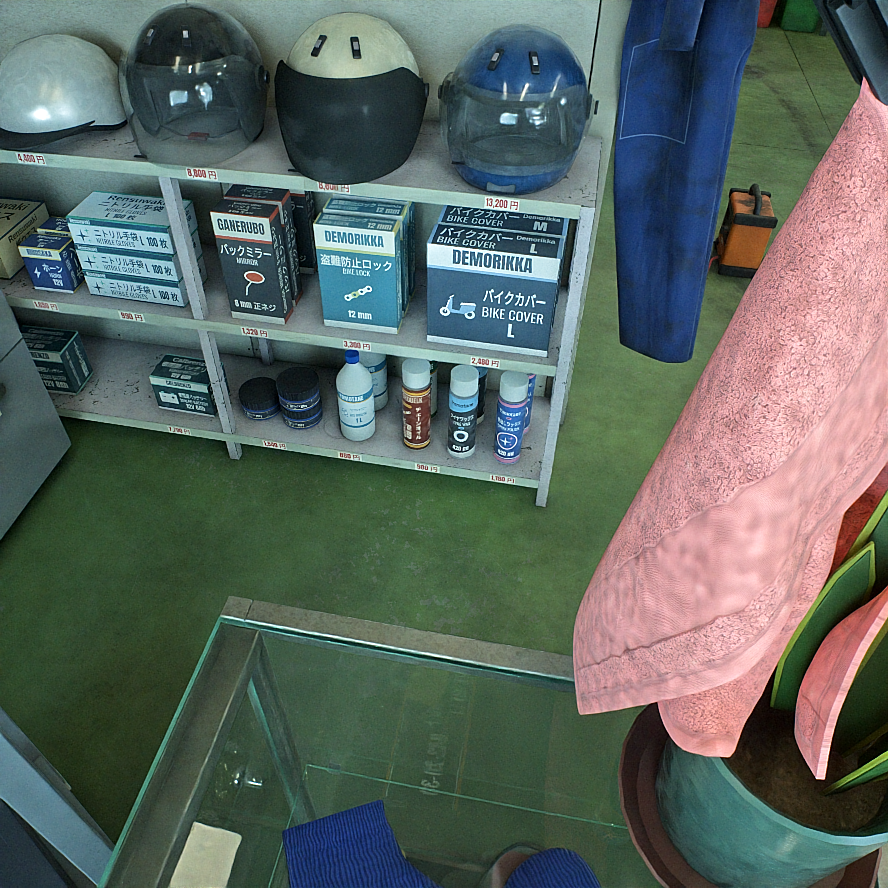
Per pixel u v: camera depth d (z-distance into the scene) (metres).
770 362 0.277
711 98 1.347
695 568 0.329
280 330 1.597
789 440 0.286
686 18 1.191
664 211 1.531
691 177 1.444
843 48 0.229
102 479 1.871
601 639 0.428
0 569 1.674
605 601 0.420
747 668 0.331
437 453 1.826
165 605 1.618
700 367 2.217
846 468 0.318
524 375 1.666
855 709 0.385
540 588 1.664
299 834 0.458
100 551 1.715
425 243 1.731
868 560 0.348
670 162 1.475
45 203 1.848
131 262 1.595
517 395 1.653
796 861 0.369
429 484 1.876
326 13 1.422
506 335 1.530
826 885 0.439
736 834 0.381
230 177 1.365
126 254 1.583
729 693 0.382
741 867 0.402
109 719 1.435
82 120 1.401
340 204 1.498
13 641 1.548
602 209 2.884
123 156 1.396
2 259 1.687
